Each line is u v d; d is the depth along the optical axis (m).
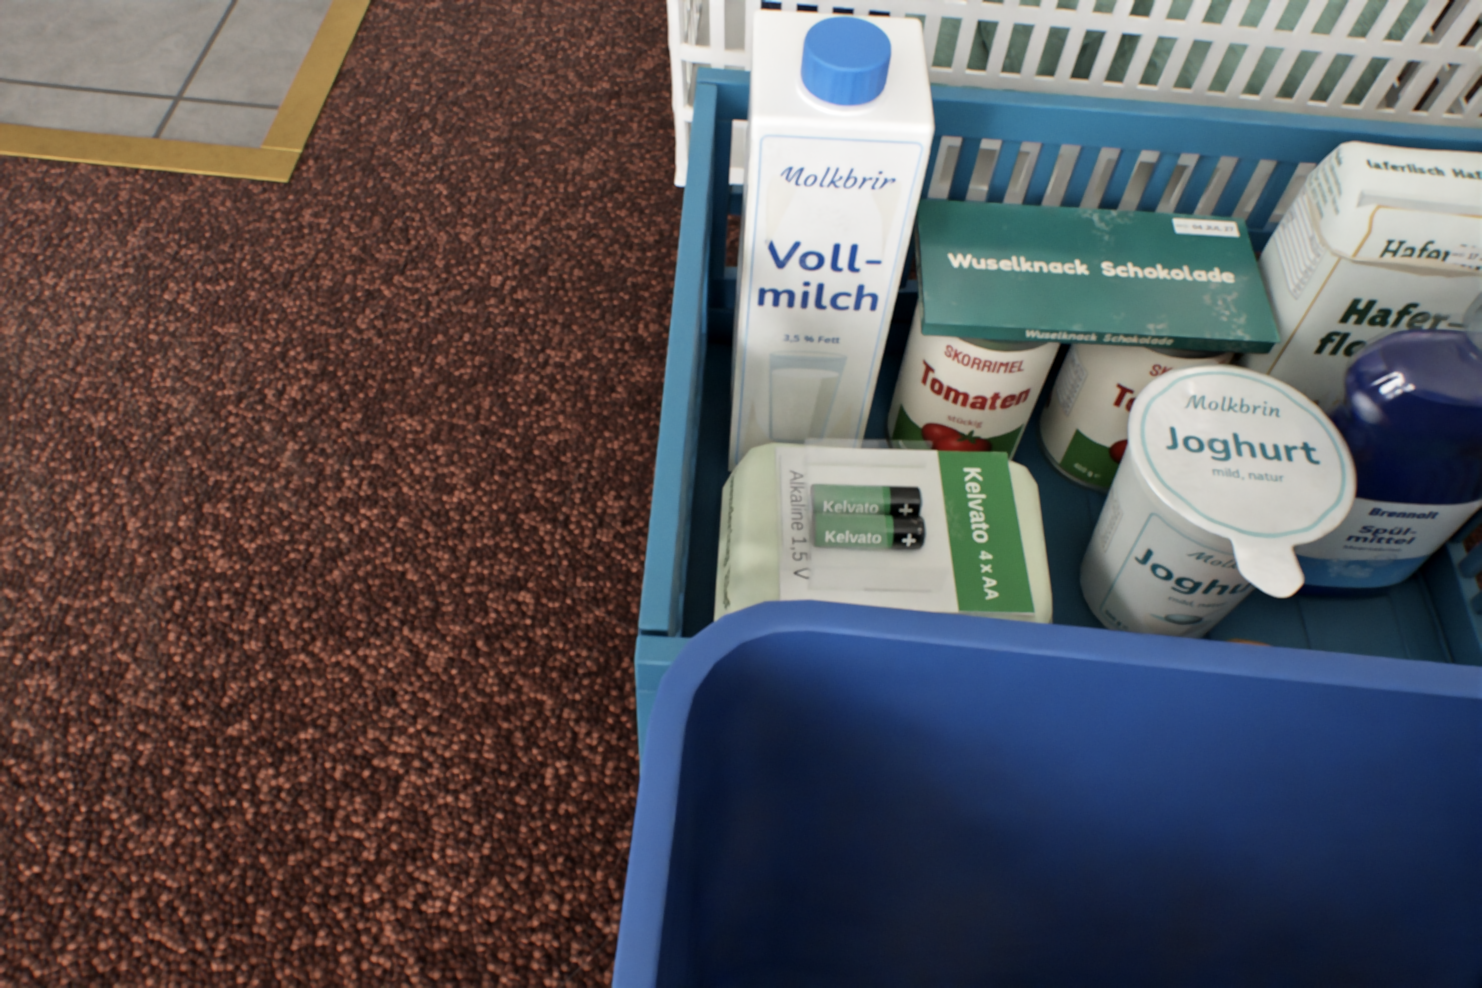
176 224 0.690
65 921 0.463
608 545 0.580
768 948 0.376
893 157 0.431
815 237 0.463
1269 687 0.220
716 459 0.600
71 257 0.669
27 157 0.715
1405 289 0.490
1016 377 0.528
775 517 0.496
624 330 0.664
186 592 0.551
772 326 0.505
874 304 0.494
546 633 0.549
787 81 0.431
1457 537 0.557
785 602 0.219
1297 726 0.231
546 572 0.568
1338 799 0.256
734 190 0.561
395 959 0.463
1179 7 0.686
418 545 0.573
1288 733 0.233
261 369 0.631
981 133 0.525
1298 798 0.257
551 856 0.489
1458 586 0.549
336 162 0.729
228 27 0.802
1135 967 0.361
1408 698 0.219
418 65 0.790
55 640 0.532
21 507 0.572
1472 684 0.218
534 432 0.618
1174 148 0.528
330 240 0.690
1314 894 0.301
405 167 0.731
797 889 0.330
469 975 0.461
